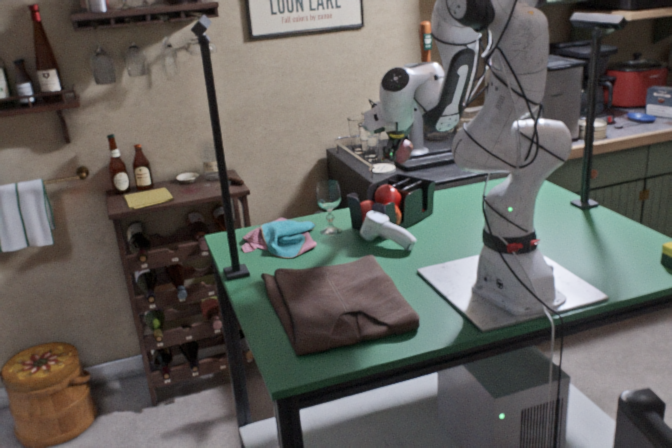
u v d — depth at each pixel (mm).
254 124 2765
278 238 1886
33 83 2432
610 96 2785
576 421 2125
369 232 1844
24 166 2516
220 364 2771
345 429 2166
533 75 1298
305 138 2863
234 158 2785
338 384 1313
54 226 2580
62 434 2548
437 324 1441
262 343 1419
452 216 2005
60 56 2432
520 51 1271
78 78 2478
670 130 2714
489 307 1474
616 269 1618
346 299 1549
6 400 2786
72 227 2653
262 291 1640
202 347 2948
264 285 1669
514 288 1451
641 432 720
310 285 1607
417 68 1651
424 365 1382
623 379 2682
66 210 2623
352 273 1677
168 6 2296
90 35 2443
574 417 2143
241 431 2192
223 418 2628
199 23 1422
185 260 2564
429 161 2601
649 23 3273
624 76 3024
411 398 2291
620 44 3256
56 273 2693
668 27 3207
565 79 2537
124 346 2901
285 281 1635
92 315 2804
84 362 2863
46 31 2390
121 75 2525
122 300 2827
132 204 2453
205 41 1506
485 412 1829
